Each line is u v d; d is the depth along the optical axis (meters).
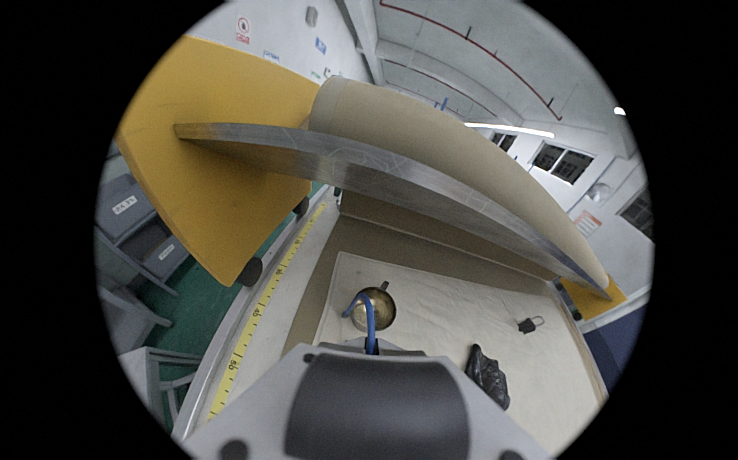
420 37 1.787
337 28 1.435
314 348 0.059
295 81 0.148
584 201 1.519
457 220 0.158
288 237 0.339
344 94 0.097
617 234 0.883
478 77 2.410
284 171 0.160
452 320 0.315
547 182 2.422
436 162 0.124
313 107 0.099
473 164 0.121
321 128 0.110
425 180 0.077
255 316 0.206
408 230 0.477
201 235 0.105
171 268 0.555
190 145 0.066
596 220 1.275
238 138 0.061
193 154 0.072
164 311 0.482
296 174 0.166
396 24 1.549
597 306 0.339
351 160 0.073
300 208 0.362
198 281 0.740
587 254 0.182
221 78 0.059
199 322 0.584
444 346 0.263
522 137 3.148
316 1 0.709
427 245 0.505
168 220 0.067
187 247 0.095
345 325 0.250
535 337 0.326
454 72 2.628
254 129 0.059
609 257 0.994
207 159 0.088
